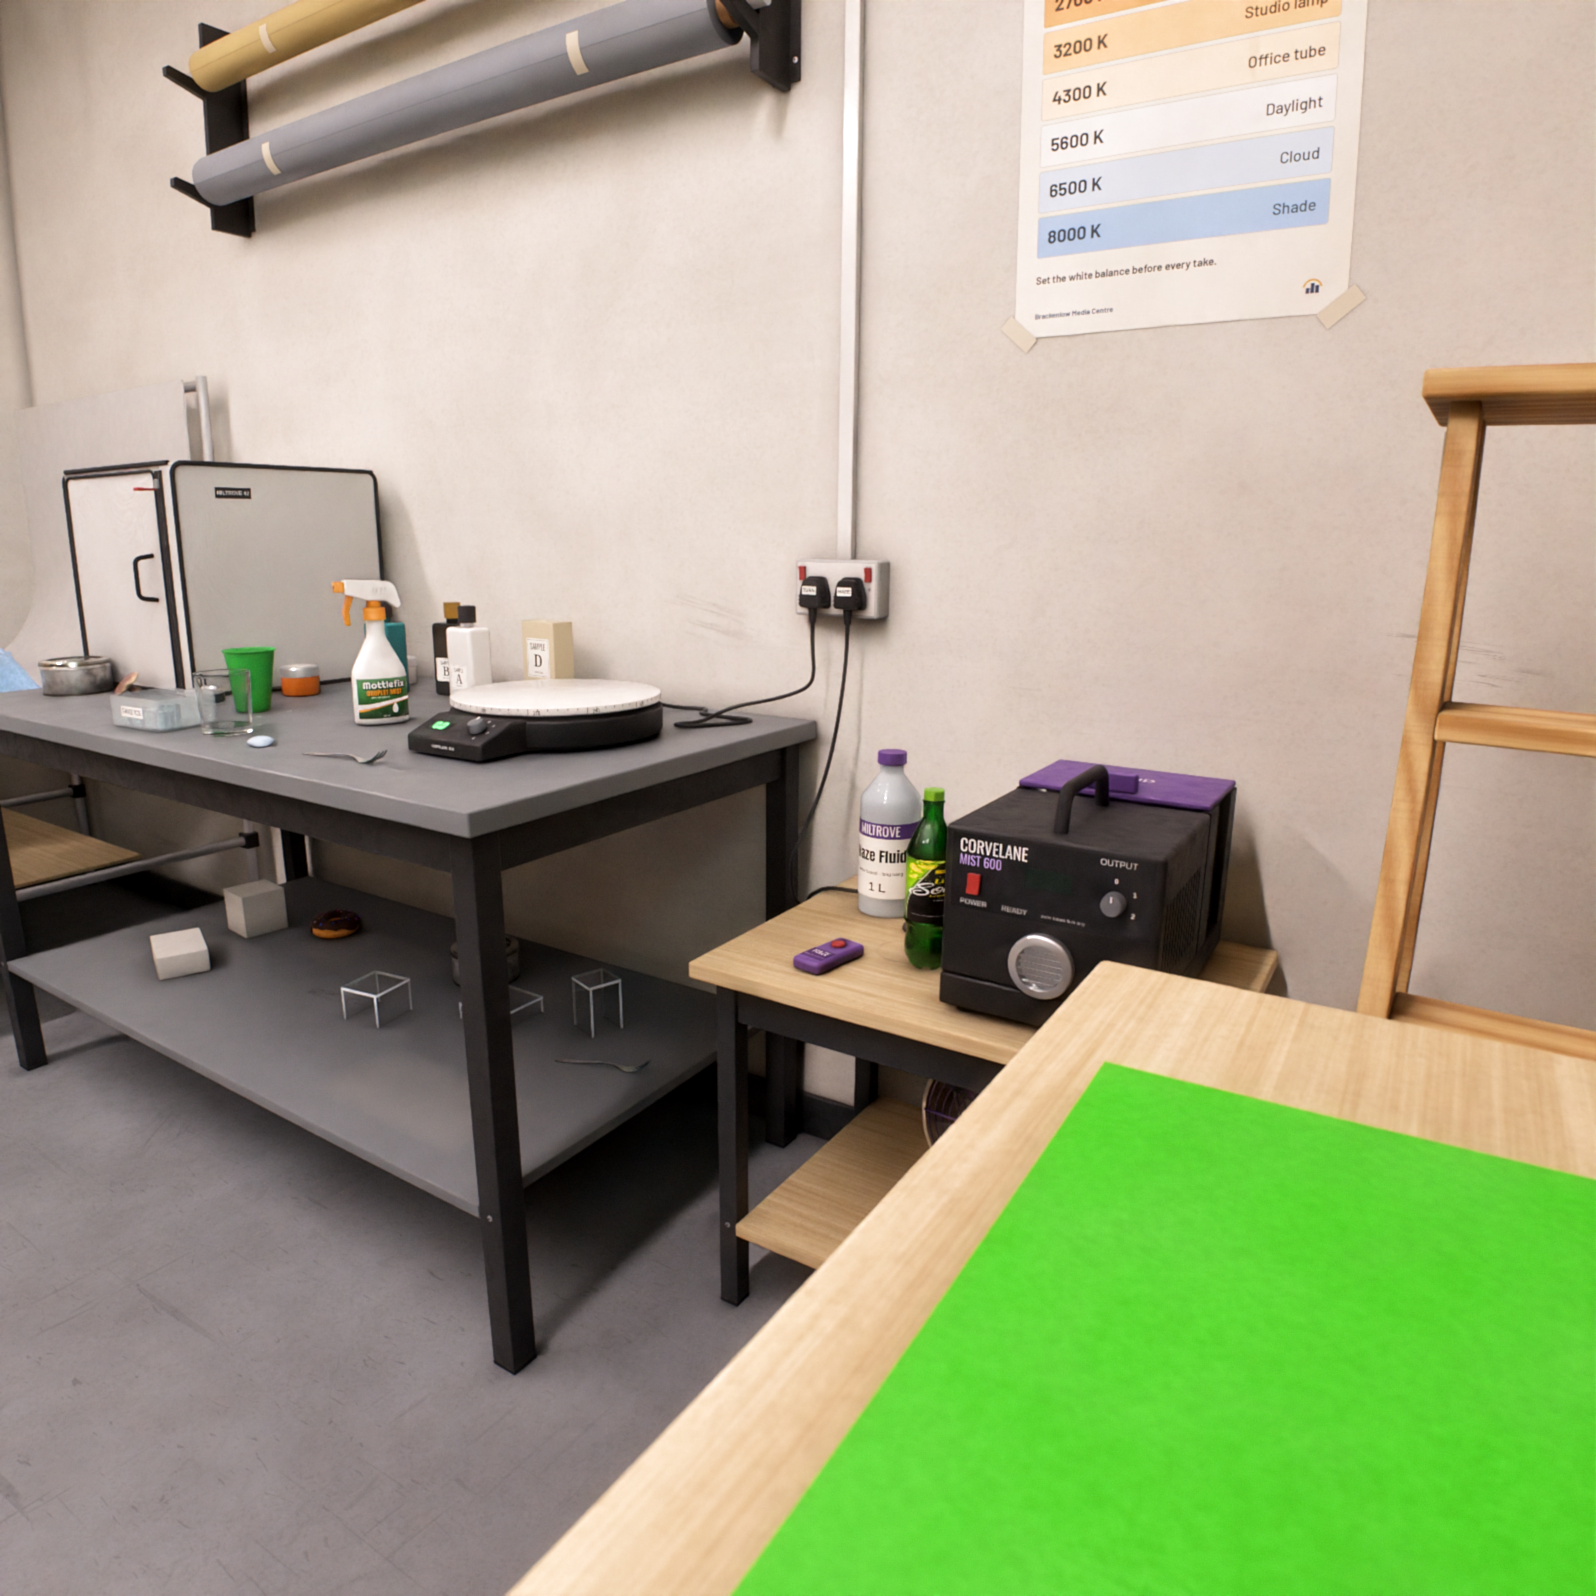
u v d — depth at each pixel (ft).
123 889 10.390
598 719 4.724
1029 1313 0.792
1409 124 3.766
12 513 9.713
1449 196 3.750
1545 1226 0.884
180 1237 5.185
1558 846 3.984
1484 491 3.888
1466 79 3.641
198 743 4.885
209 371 8.041
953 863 3.816
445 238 6.442
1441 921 4.261
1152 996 1.456
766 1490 0.683
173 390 7.819
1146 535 4.593
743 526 5.696
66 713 5.716
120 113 8.077
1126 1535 0.605
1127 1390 0.716
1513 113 3.589
